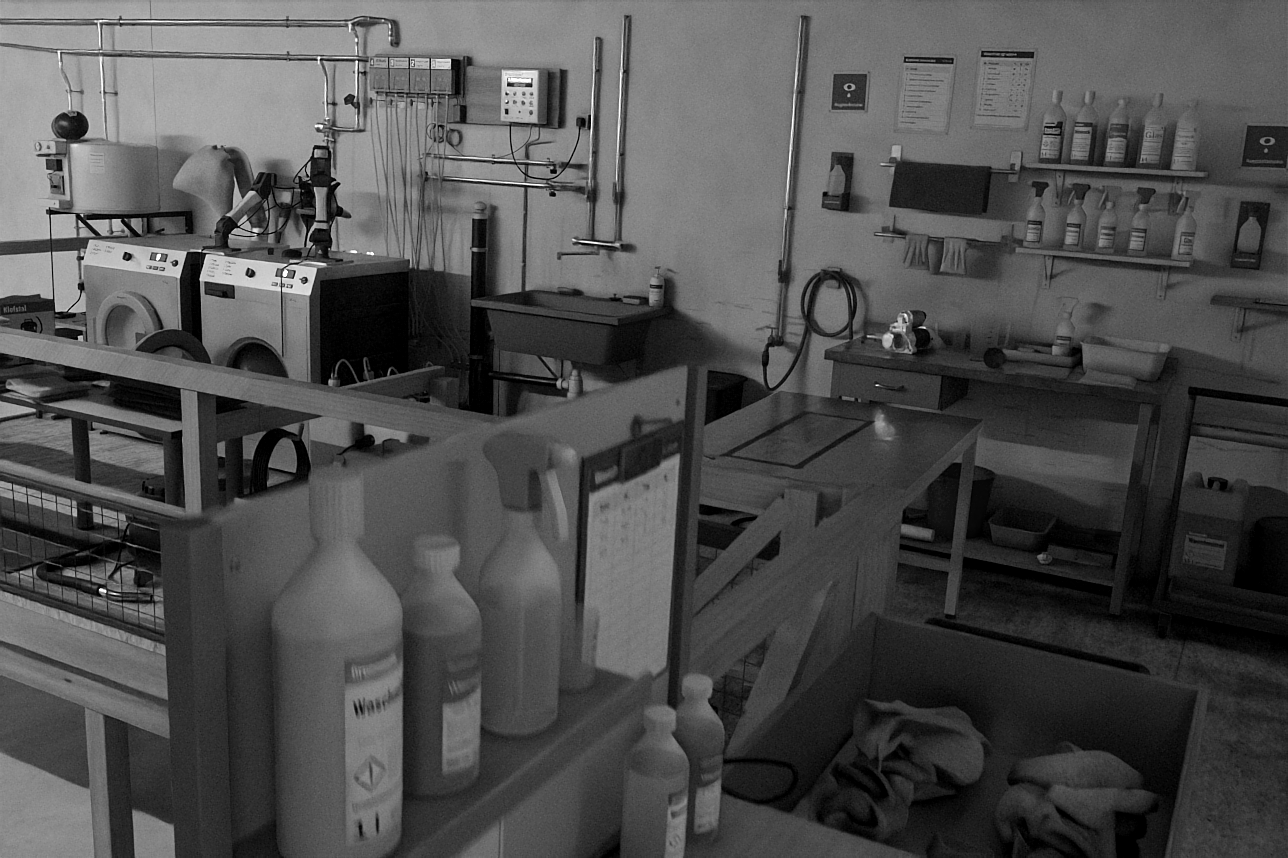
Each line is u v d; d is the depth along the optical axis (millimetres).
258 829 889
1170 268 4736
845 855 1423
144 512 3821
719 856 1408
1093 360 4628
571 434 1205
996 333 4977
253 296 5697
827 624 2544
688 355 5804
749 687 3839
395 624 830
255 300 5695
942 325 5200
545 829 1287
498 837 1197
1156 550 4957
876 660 2420
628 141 5742
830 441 3898
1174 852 1629
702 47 5479
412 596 921
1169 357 4782
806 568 2119
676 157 5641
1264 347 4632
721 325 5693
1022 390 5092
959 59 4963
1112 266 4834
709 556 5030
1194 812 3235
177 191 7209
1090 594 4821
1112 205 4682
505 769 991
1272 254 4561
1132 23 4638
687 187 5643
